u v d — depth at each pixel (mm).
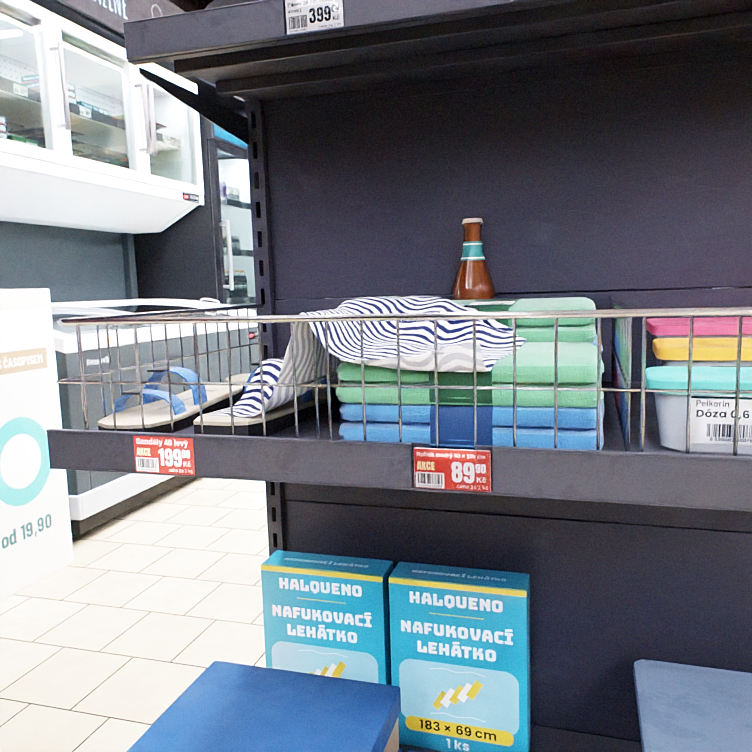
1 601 2054
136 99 3361
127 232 4045
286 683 1000
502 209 1090
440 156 1107
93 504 2508
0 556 2048
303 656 1181
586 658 1146
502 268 1102
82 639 1812
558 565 1139
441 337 772
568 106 1041
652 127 1012
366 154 1142
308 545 1271
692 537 1072
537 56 934
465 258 1042
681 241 1021
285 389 717
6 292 2058
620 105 1021
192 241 4037
